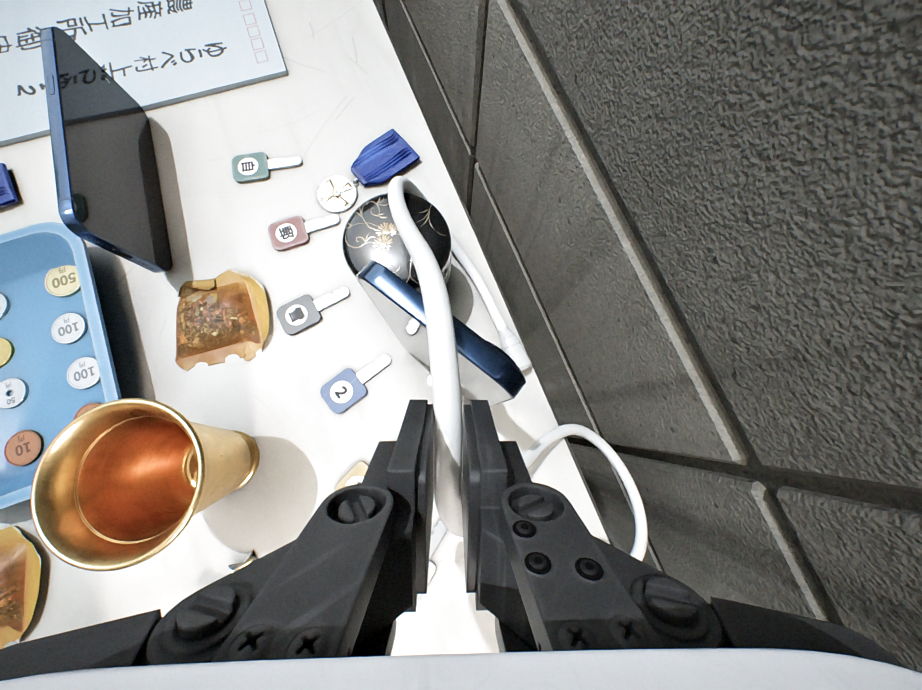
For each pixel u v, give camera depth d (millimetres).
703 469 255
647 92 175
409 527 62
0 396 241
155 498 203
